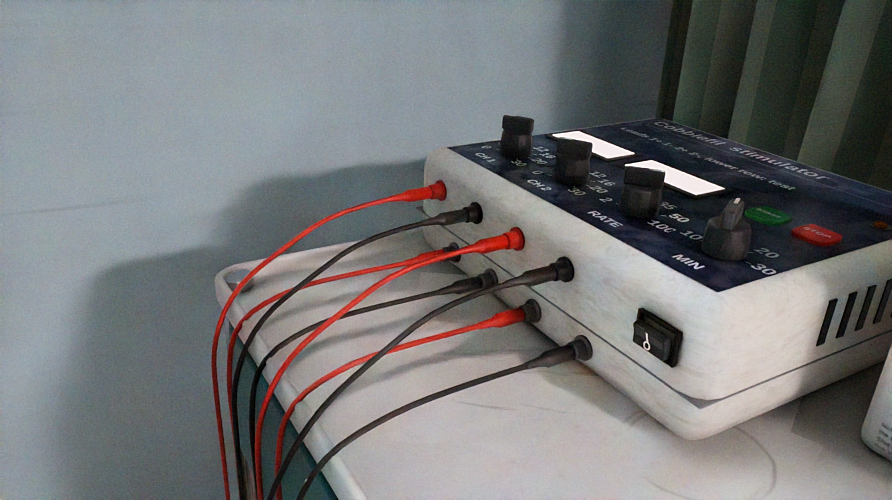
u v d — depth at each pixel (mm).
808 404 398
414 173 921
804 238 386
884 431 353
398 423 368
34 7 648
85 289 766
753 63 757
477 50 899
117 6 680
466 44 887
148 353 831
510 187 446
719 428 349
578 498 326
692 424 342
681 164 498
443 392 352
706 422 341
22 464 806
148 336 823
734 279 341
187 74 734
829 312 357
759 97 768
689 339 328
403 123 885
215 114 764
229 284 480
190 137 760
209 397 895
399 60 849
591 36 983
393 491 325
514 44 923
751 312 326
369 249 546
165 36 710
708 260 359
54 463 825
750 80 764
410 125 891
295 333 404
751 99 770
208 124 764
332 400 346
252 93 775
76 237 741
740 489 336
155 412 865
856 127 704
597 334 383
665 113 963
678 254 364
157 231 781
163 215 778
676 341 331
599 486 334
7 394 768
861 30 664
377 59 834
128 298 794
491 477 336
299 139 823
